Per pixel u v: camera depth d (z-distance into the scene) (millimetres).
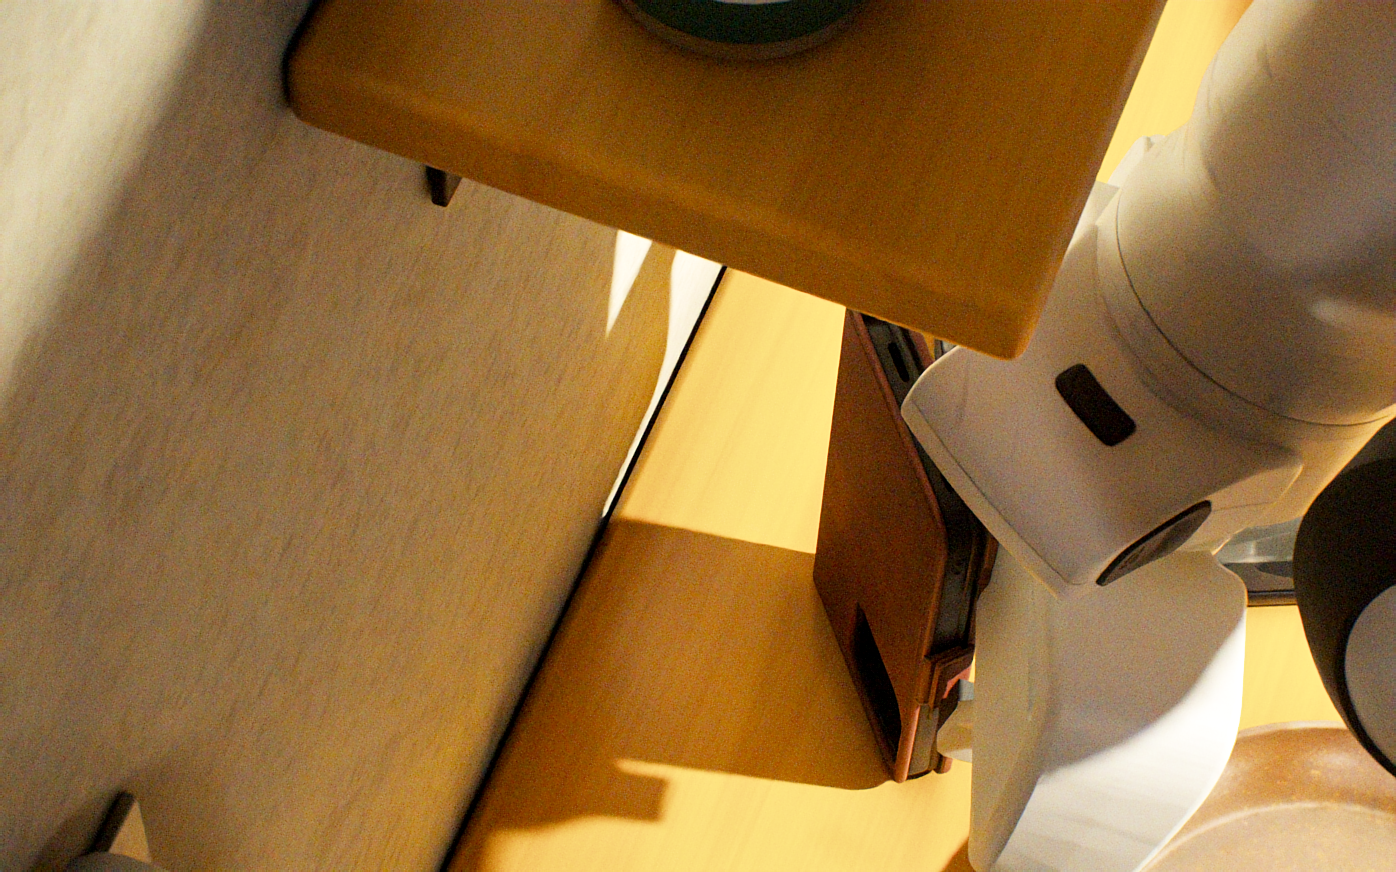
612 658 1096
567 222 939
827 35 662
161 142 618
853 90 662
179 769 760
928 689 1014
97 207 598
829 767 1080
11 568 617
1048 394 861
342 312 763
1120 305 867
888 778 1078
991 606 966
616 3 671
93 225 599
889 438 974
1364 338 836
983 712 949
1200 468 858
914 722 1034
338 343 768
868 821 1071
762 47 658
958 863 1065
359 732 907
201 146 639
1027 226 647
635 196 654
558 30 667
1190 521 865
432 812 1026
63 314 600
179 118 623
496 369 918
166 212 633
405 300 809
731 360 1153
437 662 966
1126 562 859
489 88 660
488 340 899
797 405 1145
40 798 675
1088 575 849
